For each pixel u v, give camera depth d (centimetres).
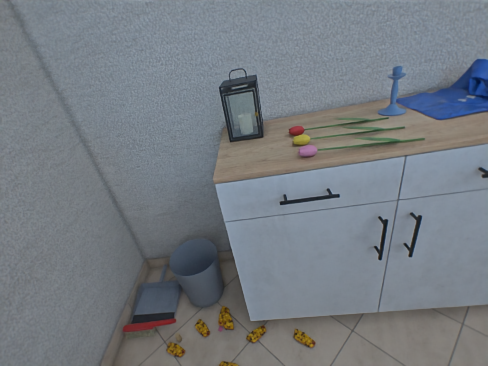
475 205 74.7
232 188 75.5
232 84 85.4
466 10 88.1
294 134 88.0
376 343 103.3
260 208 78.9
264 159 78.2
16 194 84.9
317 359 102.7
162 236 151.3
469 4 87.2
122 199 138.2
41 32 97.9
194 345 117.2
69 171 109.6
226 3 90.3
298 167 70.8
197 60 100.4
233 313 126.9
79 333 102.4
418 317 108.5
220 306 131.7
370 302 100.7
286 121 104.3
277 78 102.5
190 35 96.0
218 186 75.4
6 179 82.3
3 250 78.3
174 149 121.1
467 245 82.9
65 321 96.7
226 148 92.1
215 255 136.2
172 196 135.6
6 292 77.4
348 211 77.9
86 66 103.5
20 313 80.6
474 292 94.8
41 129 98.5
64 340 95.1
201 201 136.4
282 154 78.7
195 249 140.8
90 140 120.7
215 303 133.7
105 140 120.3
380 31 92.5
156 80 105.1
